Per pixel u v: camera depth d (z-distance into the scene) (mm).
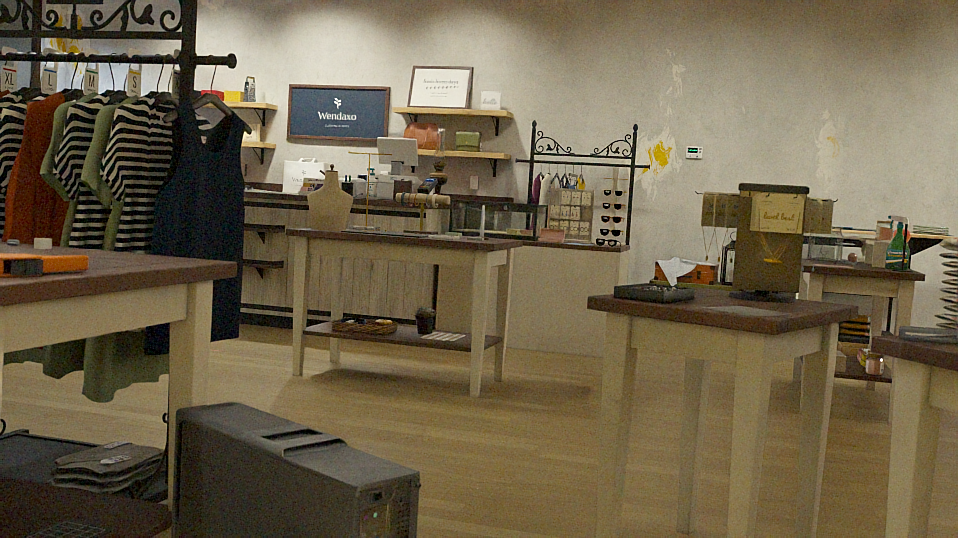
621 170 8072
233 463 1886
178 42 9206
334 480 1664
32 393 4196
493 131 8369
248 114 9034
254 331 6327
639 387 5170
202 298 2092
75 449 2956
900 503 1948
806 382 2634
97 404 4066
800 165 7667
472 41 8380
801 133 7653
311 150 8870
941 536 3000
